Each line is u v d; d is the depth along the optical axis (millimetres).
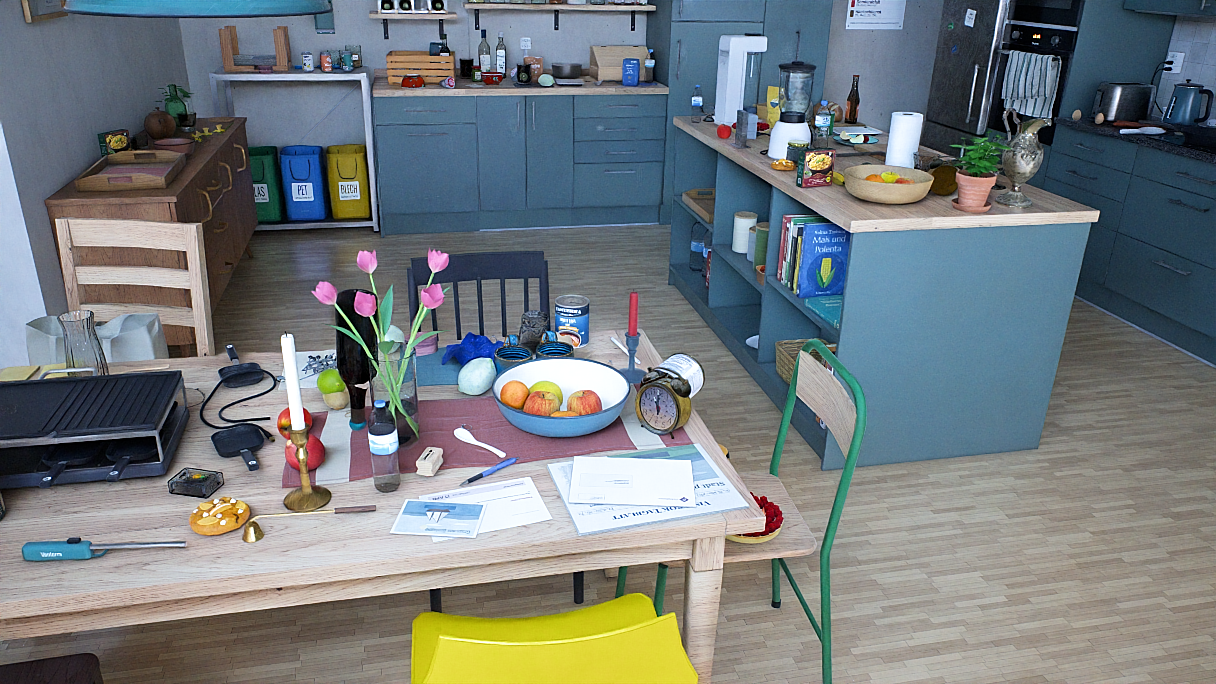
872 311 2973
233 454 1752
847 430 1931
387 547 1504
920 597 2559
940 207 3001
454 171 5600
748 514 1616
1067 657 2349
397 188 5565
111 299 3461
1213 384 3919
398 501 1631
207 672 2237
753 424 3492
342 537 1527
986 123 5481
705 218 4314
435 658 1240
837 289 3381
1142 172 4333
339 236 5675
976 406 3220
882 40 6474
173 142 3998
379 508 1609
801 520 2102
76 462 1637
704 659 1772
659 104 5714
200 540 1511
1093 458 3305
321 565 1456
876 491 3068
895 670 2293
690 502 1634
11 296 3180
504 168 5659
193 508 1597
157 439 1645
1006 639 2407
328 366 2114
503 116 5535
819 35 5744
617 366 2189
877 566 2687
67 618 1458
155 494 1635
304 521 1567
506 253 2545
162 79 5005
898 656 2340
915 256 2927
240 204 4691
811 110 3892
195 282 2534
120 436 1628
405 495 1650
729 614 2476
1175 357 4183
